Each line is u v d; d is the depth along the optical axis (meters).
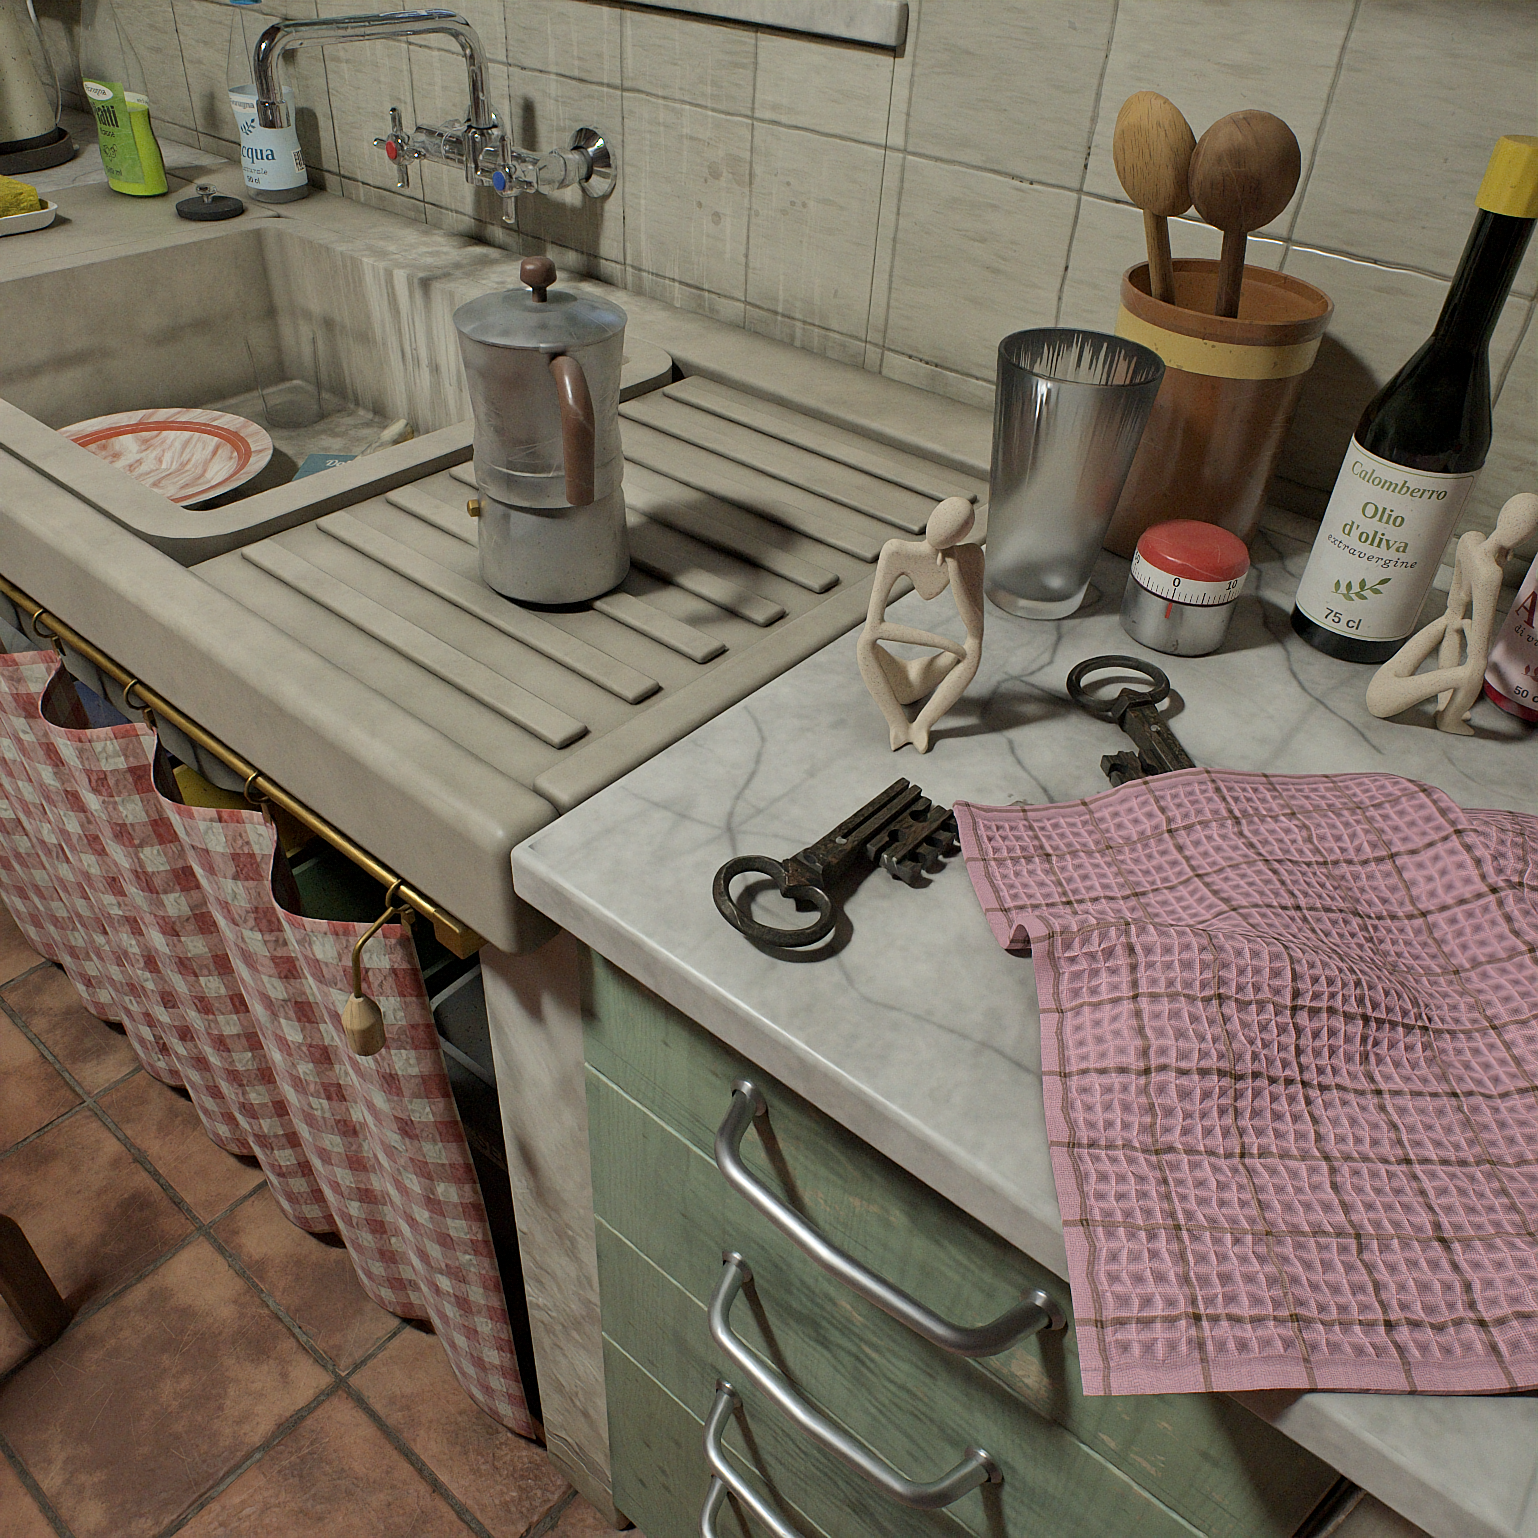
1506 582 0.796
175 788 0.863
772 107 0.987
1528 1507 0.352
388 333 1.244
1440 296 0.746
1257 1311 0.393
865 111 0.937
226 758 0.770
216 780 0.887
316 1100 0.993
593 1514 1.138
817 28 0.917
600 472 0.695
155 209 1.321
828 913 0.511
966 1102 0.457
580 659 0.686
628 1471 0.982
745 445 0.921
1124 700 0.634
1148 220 0.664
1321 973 0.480
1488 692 0.683
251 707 0.672
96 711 1.527
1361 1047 0.474
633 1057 0.644
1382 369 0.786
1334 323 0.792
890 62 0.906
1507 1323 0.390
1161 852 0.561
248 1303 1.280
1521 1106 0.460
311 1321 1.268
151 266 1.217
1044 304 0.915
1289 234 0.785
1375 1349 0.385
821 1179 0.576
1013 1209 0.431
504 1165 1.165
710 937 0.516
